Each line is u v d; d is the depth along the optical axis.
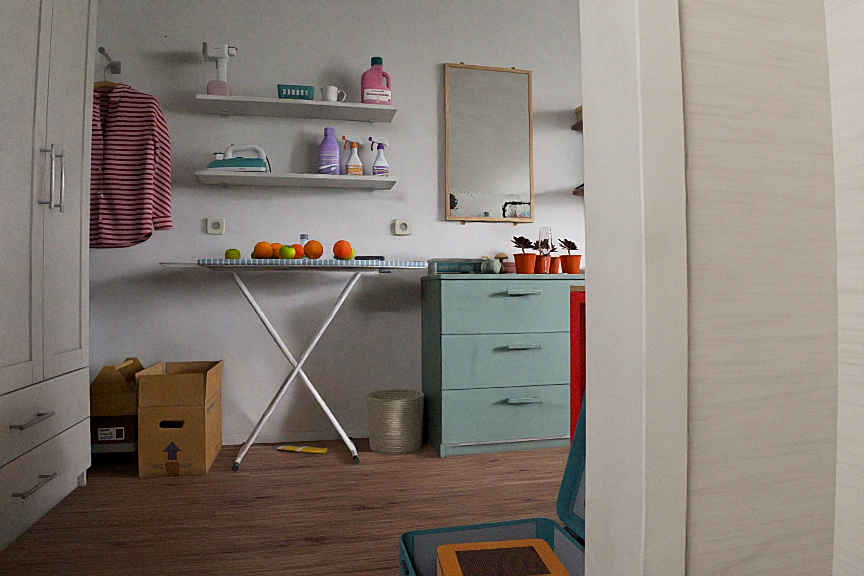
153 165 2.353
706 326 0.552
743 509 0.559
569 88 2.985
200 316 2.551
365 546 1.526
